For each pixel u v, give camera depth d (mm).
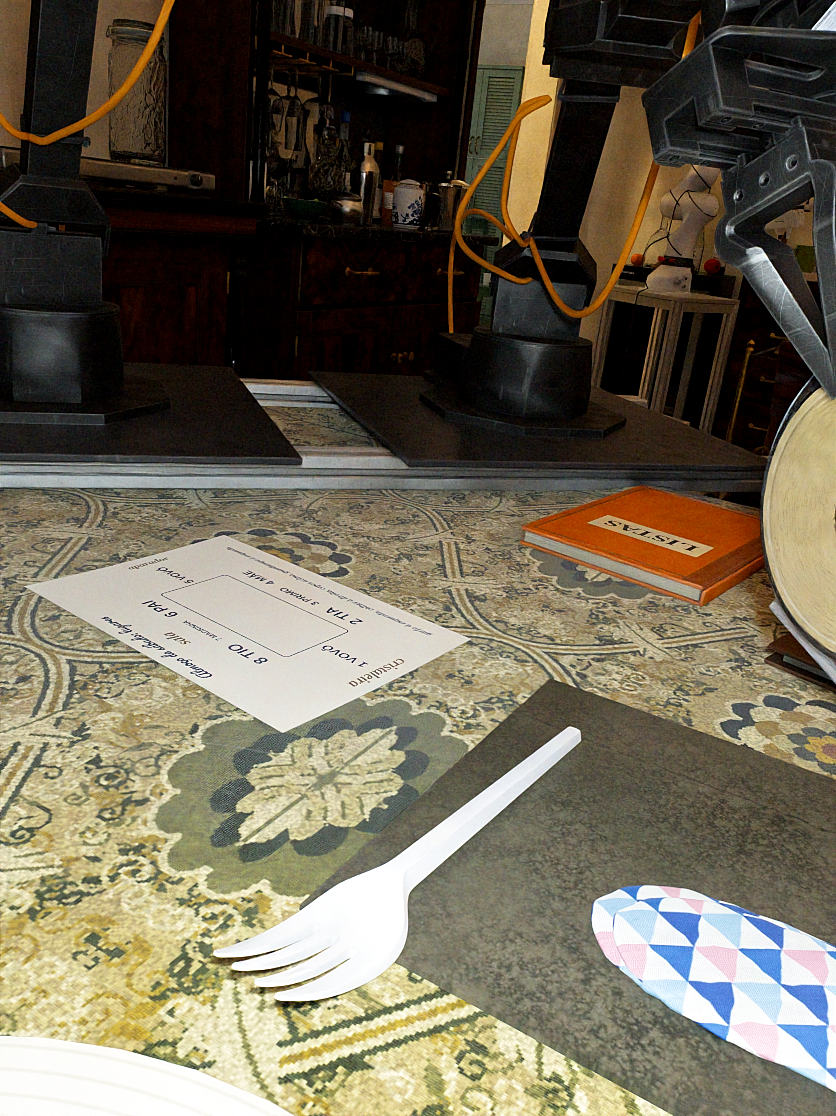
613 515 747
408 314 2880
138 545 615
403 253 2768
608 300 3843
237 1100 245
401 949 301
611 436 928
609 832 373
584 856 358
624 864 356
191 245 2054
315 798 378
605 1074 268
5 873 319
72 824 347
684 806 396
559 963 305
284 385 1027
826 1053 276
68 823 347
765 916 337
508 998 289
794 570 373
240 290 2209
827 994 298
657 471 879
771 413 1042
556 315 935
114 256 1885
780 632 594
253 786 381
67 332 759
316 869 338
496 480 826
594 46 593
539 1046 276
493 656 517
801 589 369
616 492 861
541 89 4383
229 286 2205
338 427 988
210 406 861
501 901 329
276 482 760
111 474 716
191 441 738
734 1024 283
